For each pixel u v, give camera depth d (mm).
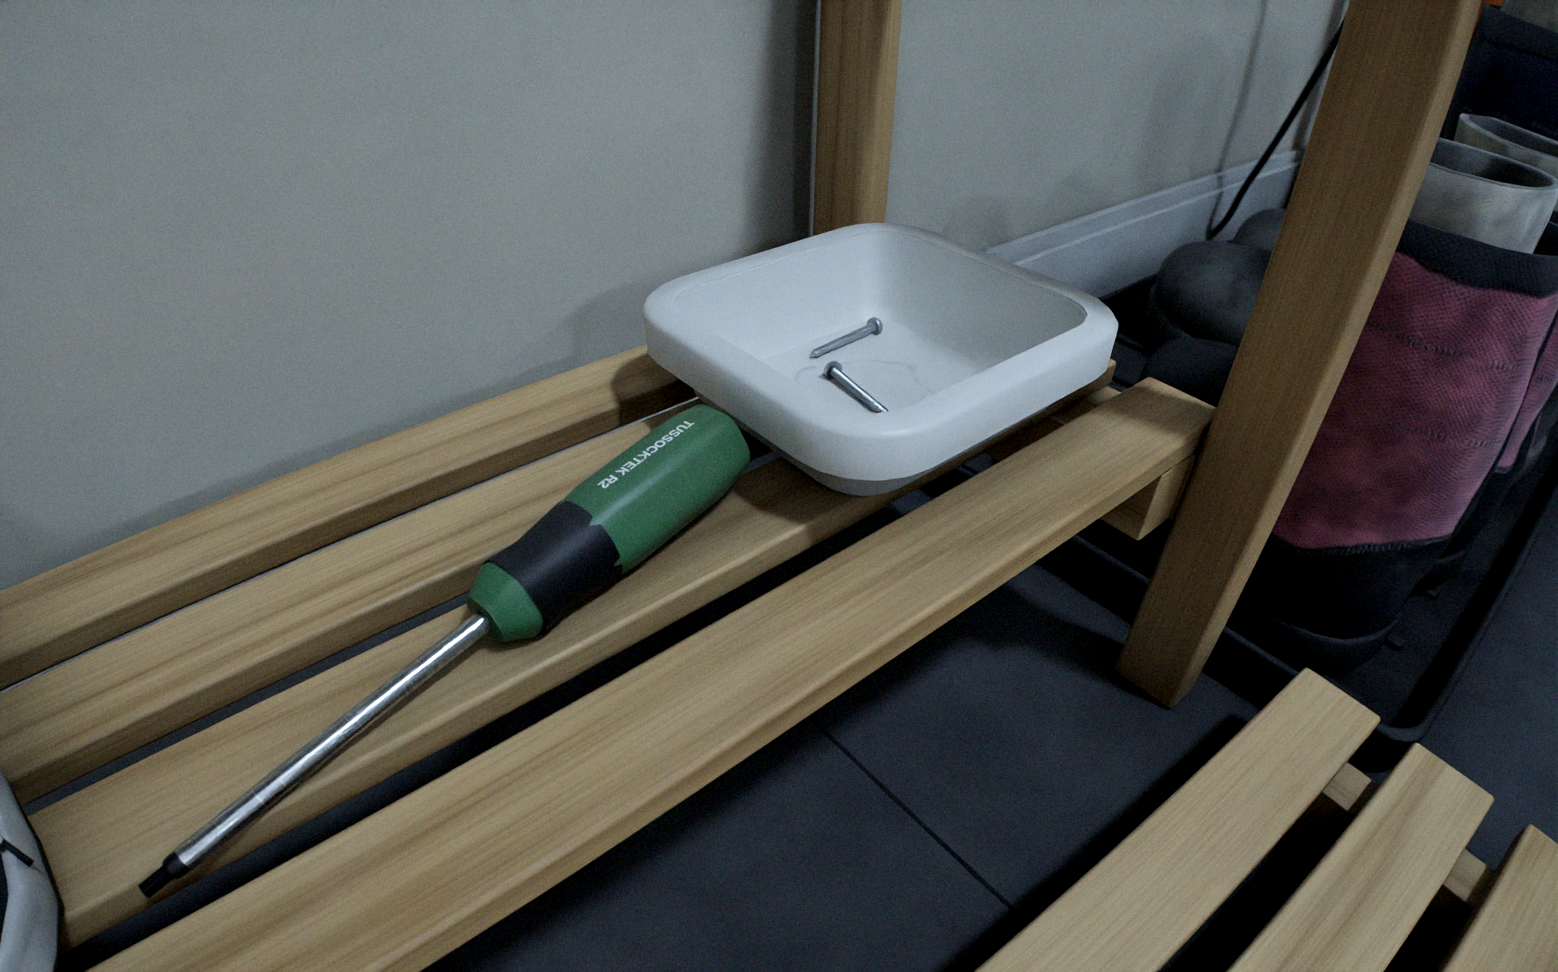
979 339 359
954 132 518
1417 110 221
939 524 280
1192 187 743
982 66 503
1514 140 363
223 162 283
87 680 224
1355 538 356
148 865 182
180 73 259
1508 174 302
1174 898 277
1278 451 302
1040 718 393
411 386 377
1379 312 309
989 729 388
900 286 383
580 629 242
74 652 244
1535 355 291
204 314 305
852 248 372
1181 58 637
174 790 198
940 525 279
